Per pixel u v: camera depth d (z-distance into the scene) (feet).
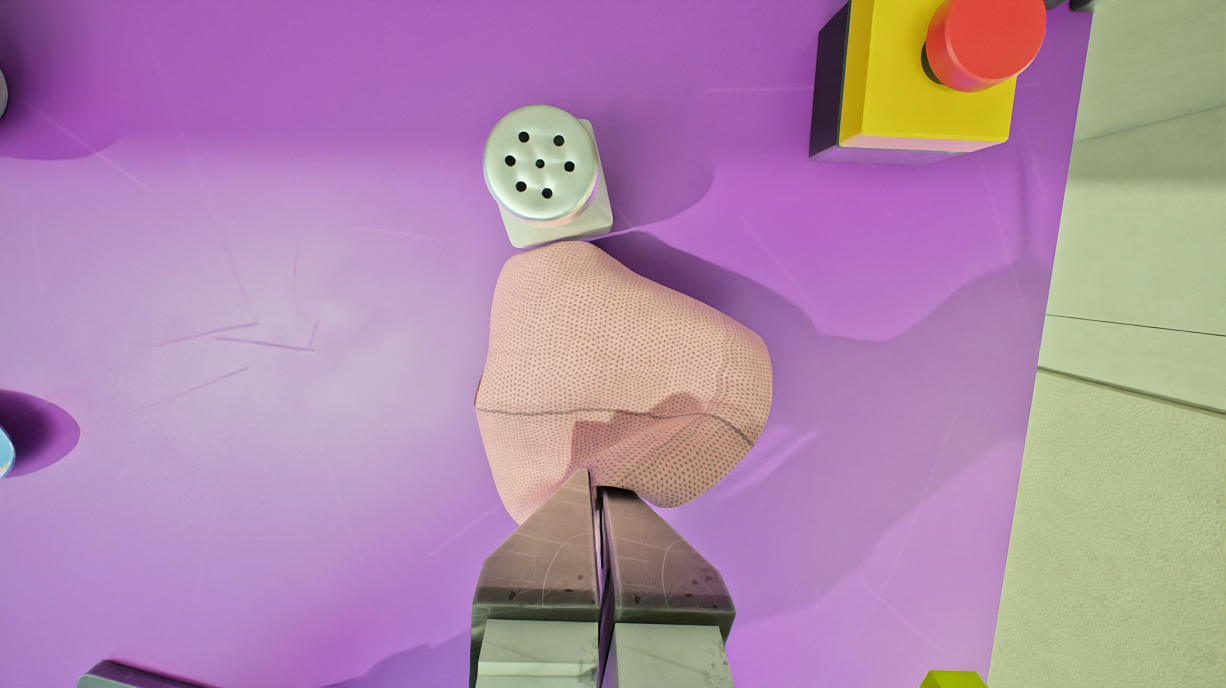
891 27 0.630
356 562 0.888
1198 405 2.369
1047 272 0.875
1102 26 1.529
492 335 0.657
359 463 0.861
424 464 0.868
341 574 0.890
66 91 0.750
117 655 0.891
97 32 0.740
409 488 0.873
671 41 0.784
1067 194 3.035
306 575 0.887
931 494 0.928
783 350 0.871
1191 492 2.319
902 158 0.780
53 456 0.831
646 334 0.594
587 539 0.372
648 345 0.593
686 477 0.484
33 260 0.783
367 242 0.806
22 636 0.876
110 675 0.872
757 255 0.843
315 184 0.788
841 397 0.890
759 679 0.969
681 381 0.600
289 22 0.752
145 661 0.896
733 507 0.911
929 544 0.944
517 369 0.595
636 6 0.774
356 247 0.806
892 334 0.877
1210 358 2.323
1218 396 2.292
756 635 0.954
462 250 0.816
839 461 0.908
